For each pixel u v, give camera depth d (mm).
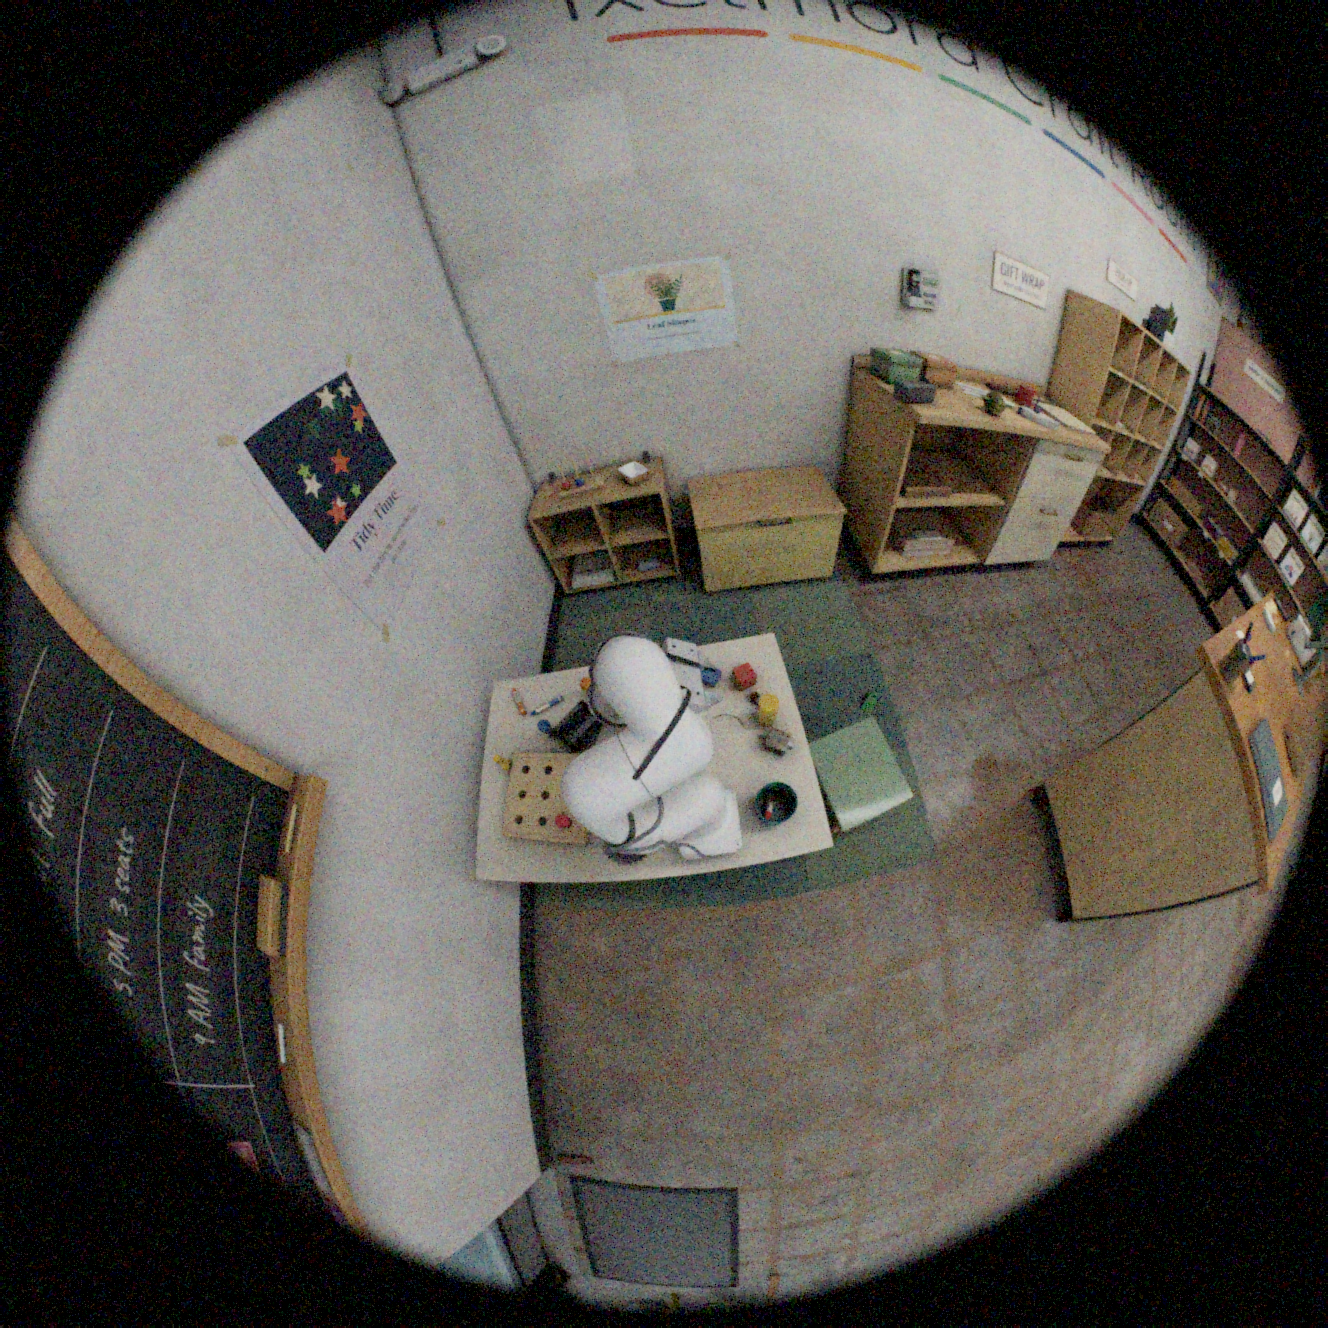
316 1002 245
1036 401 1025
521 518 1521
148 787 129
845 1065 583
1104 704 995
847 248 795
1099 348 573
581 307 1028
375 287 515
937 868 916
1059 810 764
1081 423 862
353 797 536
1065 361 824
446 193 520
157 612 185
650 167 579
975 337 969
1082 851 606
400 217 469
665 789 367
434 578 918
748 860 675
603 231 785
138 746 128
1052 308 674
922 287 843
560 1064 700
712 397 1373
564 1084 645
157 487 157
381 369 636
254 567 374
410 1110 228
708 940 950
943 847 950
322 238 269
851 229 723
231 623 327
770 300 1020
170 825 147
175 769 183
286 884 285
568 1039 765
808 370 1255
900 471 1132
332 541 560
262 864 283
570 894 1092
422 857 675
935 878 898
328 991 282
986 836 918
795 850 669
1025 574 1514
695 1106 572
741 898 1014
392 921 513
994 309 822
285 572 444
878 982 745
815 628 1562
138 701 140
